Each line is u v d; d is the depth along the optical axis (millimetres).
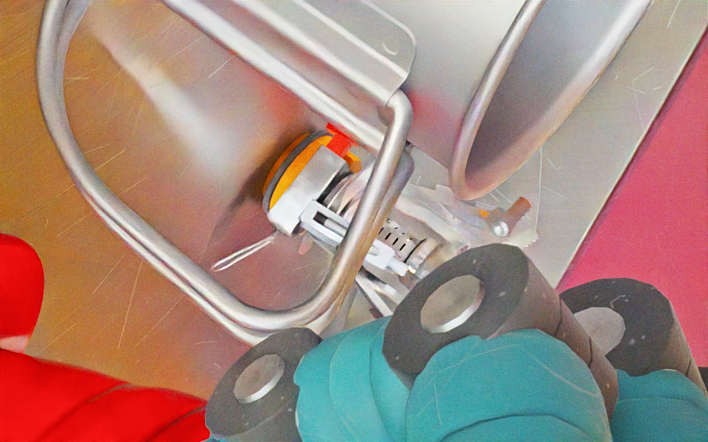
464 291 103
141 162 414
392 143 244
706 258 637
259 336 254
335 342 112
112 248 438
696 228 630
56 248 401
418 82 243
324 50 245
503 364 95
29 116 338
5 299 361
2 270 351
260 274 600
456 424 92
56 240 398
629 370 112
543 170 636
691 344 677
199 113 428
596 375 104
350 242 246
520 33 222
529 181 646
